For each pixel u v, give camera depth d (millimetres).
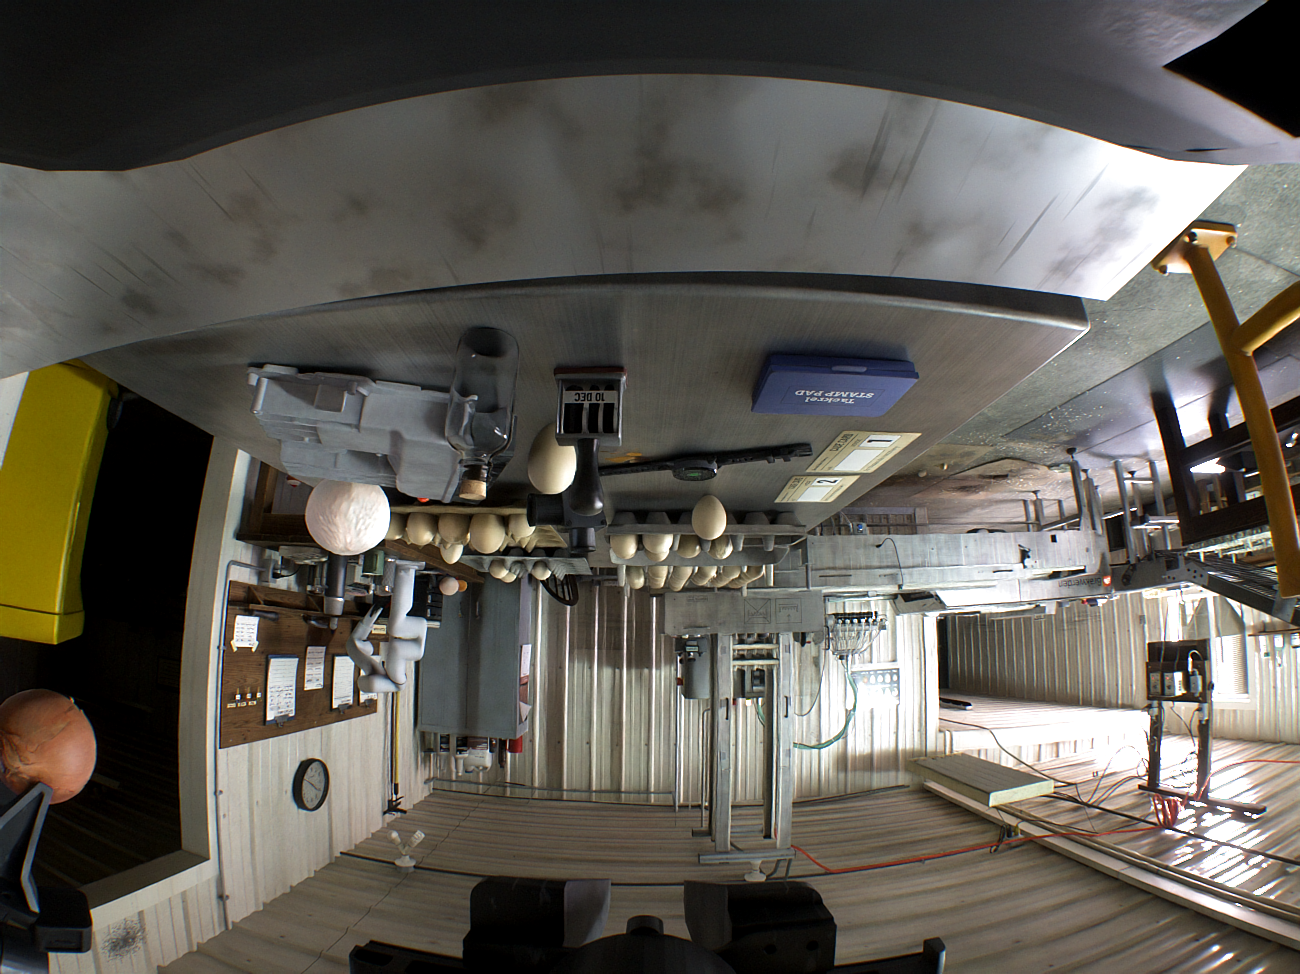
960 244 186
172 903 1257
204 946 1298
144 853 1809
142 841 1916
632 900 2305
